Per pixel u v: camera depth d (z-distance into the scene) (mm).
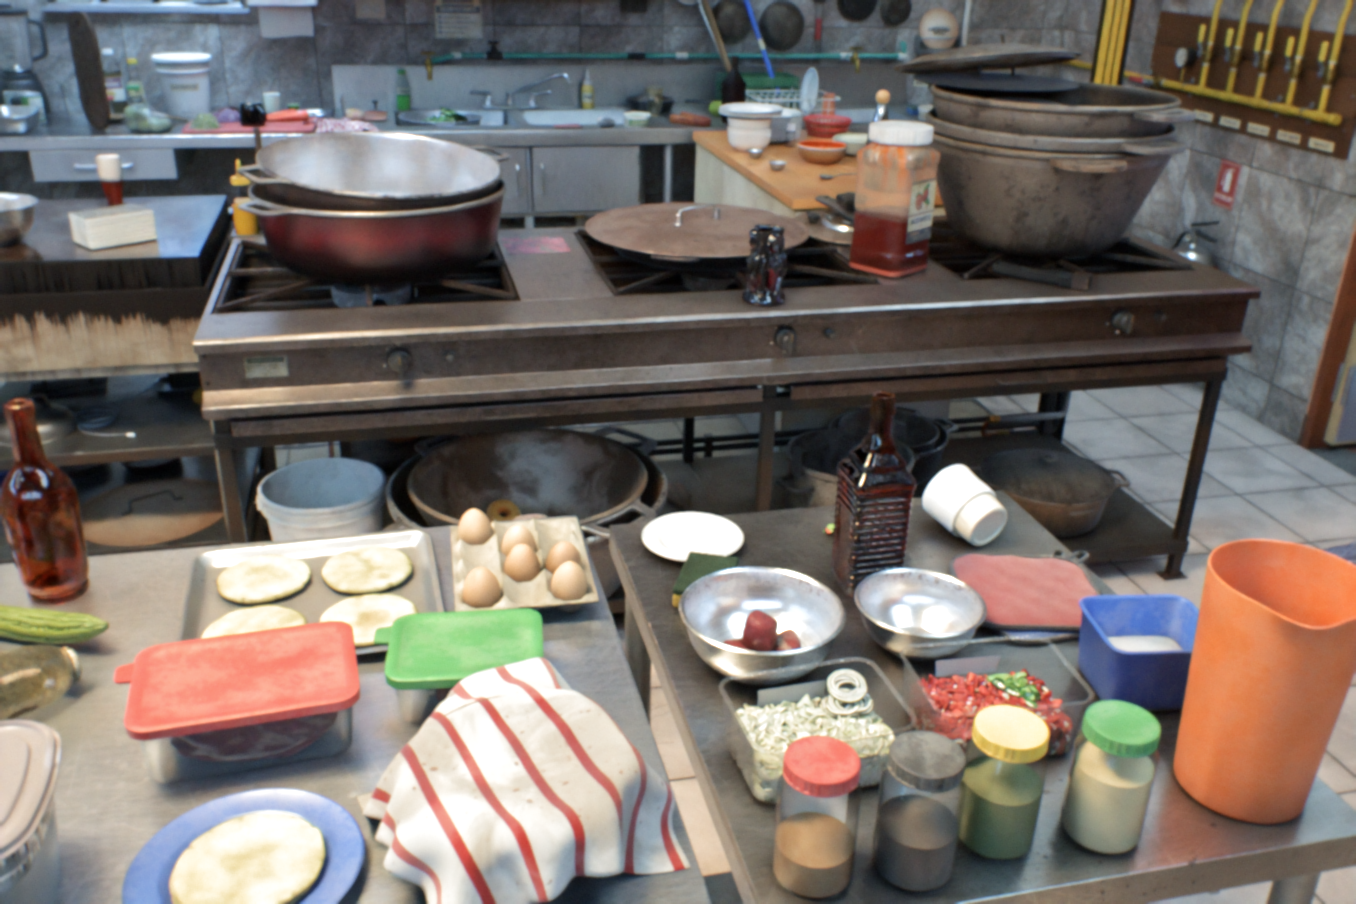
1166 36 4757
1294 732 1073
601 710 1100
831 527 1638
